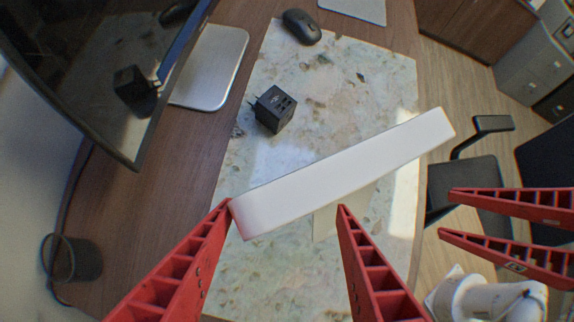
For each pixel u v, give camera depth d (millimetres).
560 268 84
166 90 364
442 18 1502
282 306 396
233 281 400
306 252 432
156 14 276
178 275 100
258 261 417
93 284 357
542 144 661
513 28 1290
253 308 389
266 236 433
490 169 872
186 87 498
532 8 1086
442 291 475
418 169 510
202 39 543
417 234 468
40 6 108
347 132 516
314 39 562
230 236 425
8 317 185
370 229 458
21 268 269
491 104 1624
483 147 1472
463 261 532
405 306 79
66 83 168
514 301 284
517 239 1283
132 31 242
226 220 146
